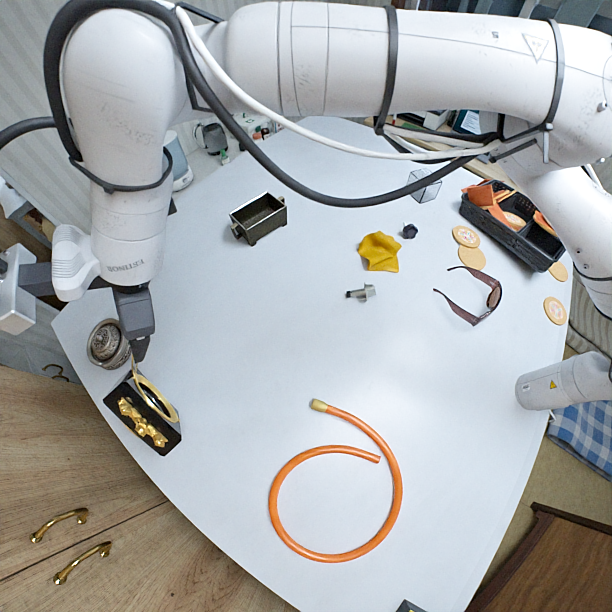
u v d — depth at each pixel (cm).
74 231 18.2
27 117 49.8
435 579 33.4
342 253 65.0
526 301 59.6
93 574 25.8
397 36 9.0
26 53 40.6
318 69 10.4
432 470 43.1
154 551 38.8
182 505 39.6
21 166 55.6
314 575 34.6
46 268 16.7
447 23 8.8
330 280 61.5
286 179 16.1
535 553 77.7
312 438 46.5
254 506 40.4
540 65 8.8
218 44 11.6
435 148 123.0
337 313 57.9
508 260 65.7
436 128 131.0
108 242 16.9
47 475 34.3
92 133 10.5
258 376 51.7
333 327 56.4
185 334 55.4
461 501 39.9
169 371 51.6
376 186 77.3
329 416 48.4
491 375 51.2
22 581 18.2
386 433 46.8
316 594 33.0
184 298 59.4
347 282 61.3
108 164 12.3
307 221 69.8
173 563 39.2
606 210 16.1
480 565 34.0
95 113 9.5
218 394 49.9
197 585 37.7
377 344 54.8
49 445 40.5
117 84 8.5
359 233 68.1
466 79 9.9
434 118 124.5
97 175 12.9
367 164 82.9
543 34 8.3
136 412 30.2
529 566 74.4
